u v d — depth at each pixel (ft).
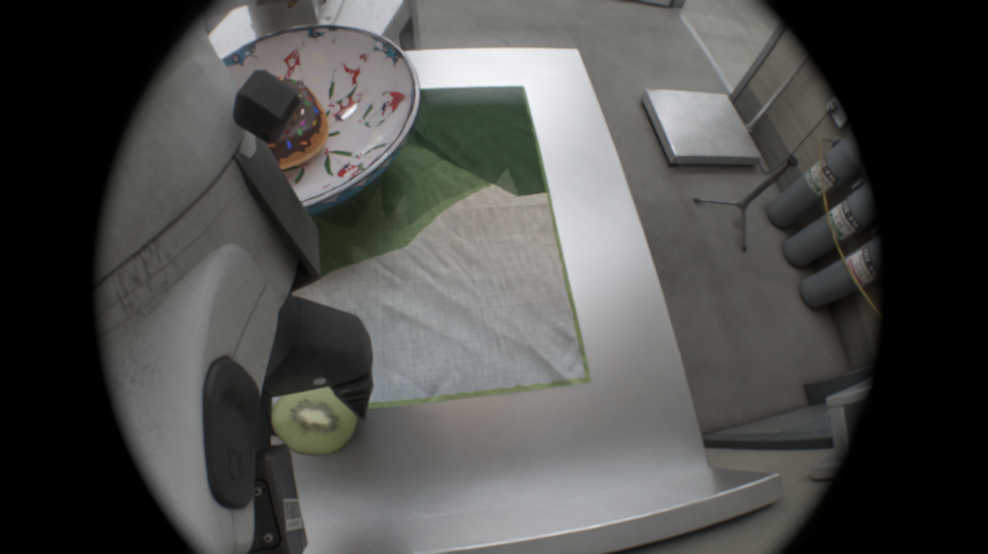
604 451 0.895
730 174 5.210
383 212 1.117
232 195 0.229
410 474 0.847
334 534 0.696
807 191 4.177
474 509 0.826
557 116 1.334
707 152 4.990
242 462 0.227
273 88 0.208
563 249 1.113
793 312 4.371
